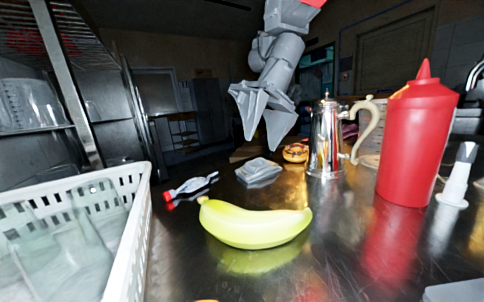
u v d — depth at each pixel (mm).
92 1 2178
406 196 242
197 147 3835
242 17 3136
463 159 220
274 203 298
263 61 309
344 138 668
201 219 234
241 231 192
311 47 3453
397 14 2156
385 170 262
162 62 3507
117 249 220
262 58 299
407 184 237
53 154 949
